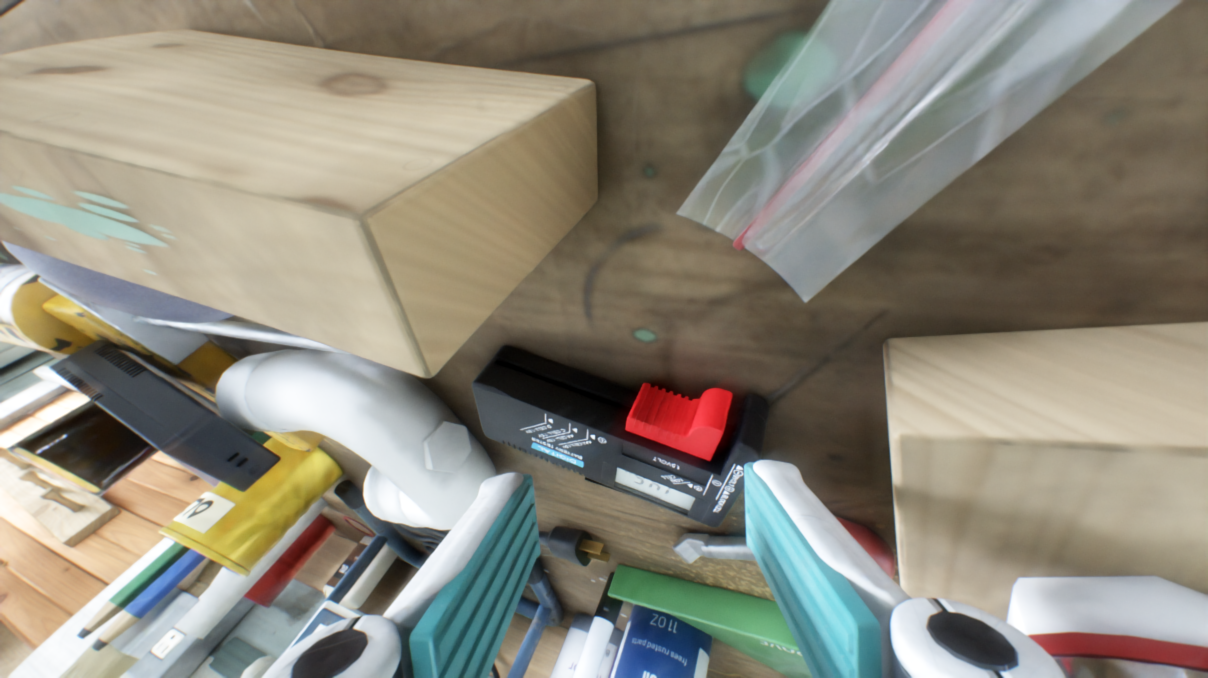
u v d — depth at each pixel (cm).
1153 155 7.9
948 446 9.3
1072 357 9.6
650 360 16.2
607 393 17.2
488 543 8.9
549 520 30.6
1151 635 9.0
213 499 34.9
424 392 22.3
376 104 8.6
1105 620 9.5
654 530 25.5
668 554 27.1
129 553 75.4
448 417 22.8
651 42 9.5
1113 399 8.6
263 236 6.3
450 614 7.1
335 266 6.2
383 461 20.8
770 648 28.0
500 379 17.2
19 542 82.1
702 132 10.3
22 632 67.9
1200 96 7.3
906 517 11.2
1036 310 10.3
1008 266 9.9
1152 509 8.5
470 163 6.9
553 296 15.8
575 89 9.7
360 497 44.1
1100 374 9.1
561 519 29.7
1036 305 10.2
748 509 11.8
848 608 6.5
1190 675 8.2
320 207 5.5
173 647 57.5
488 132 7.5
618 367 17.1
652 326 15.0
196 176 6.1
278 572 56.7
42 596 72.1
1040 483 9.0
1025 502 9.5
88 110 7.8
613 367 17.2
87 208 7.6
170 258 7.9
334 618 40.2
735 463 14.3
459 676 7.3
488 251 8.0
